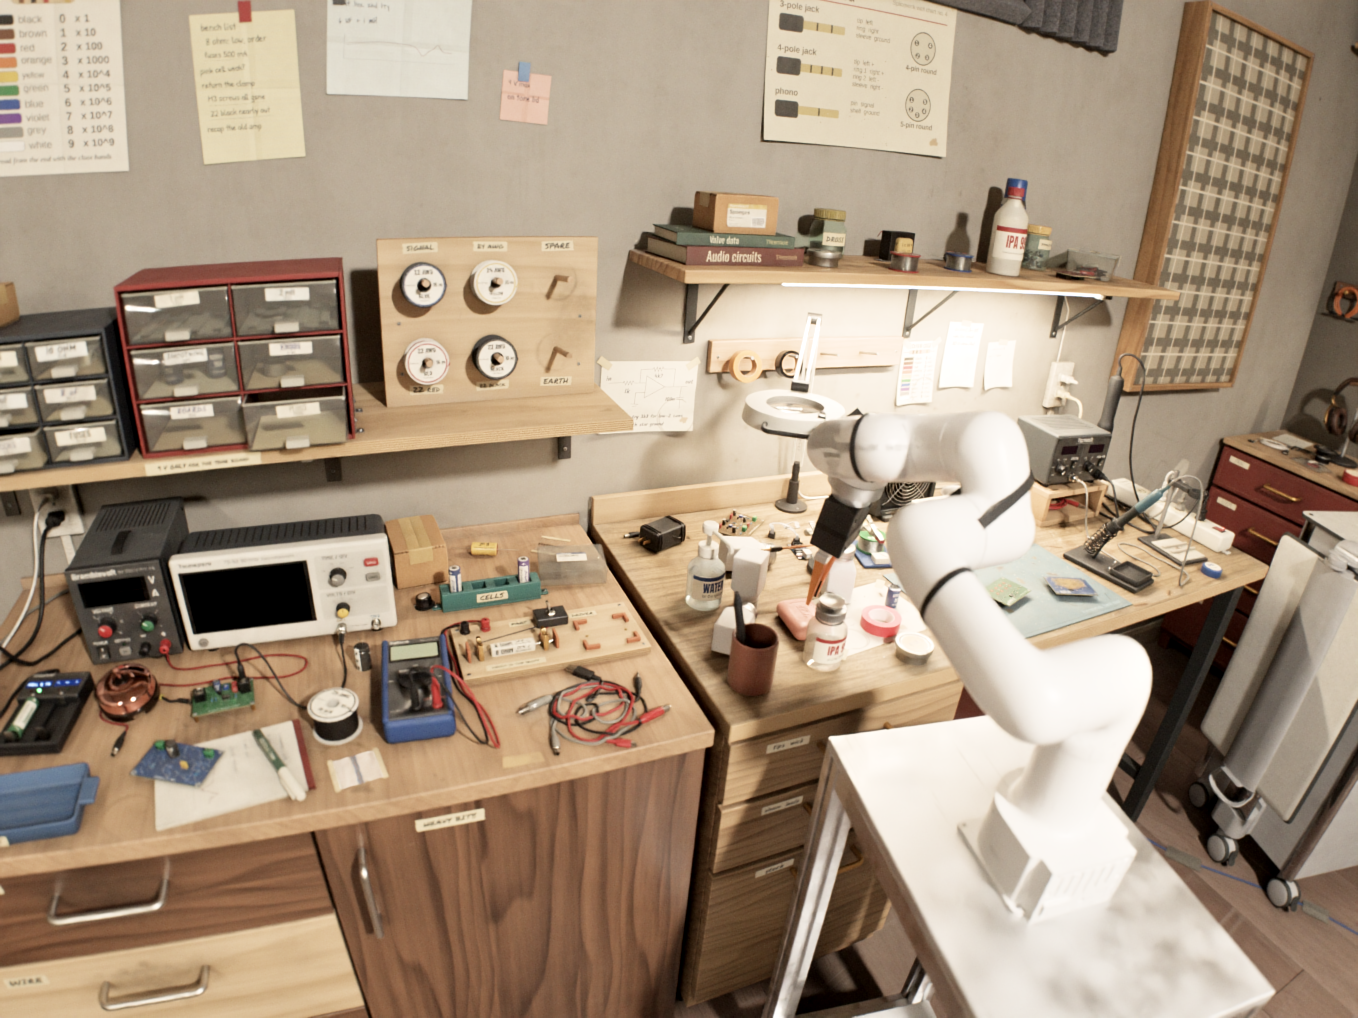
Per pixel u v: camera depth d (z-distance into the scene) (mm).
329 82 1014
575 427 1087
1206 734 1721
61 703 853
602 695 1006
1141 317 1801
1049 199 1605
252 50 956
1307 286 2173
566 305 1147
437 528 1258
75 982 760
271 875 807
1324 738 1369
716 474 1555
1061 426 1573
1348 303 2142
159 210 992
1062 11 1396
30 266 945
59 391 809
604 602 1216
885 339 1559
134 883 741
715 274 1113
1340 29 1782
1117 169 1649
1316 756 1384
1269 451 2143
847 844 1223
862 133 1367
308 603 1030
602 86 1168
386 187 1109
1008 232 1350
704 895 1161
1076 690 599
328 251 1114
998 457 756
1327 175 2003
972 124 1452
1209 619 1550
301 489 1243
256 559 980
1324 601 1383
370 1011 966
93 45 868
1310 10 1705
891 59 1328
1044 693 596
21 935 708
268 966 862
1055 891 667
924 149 1423
